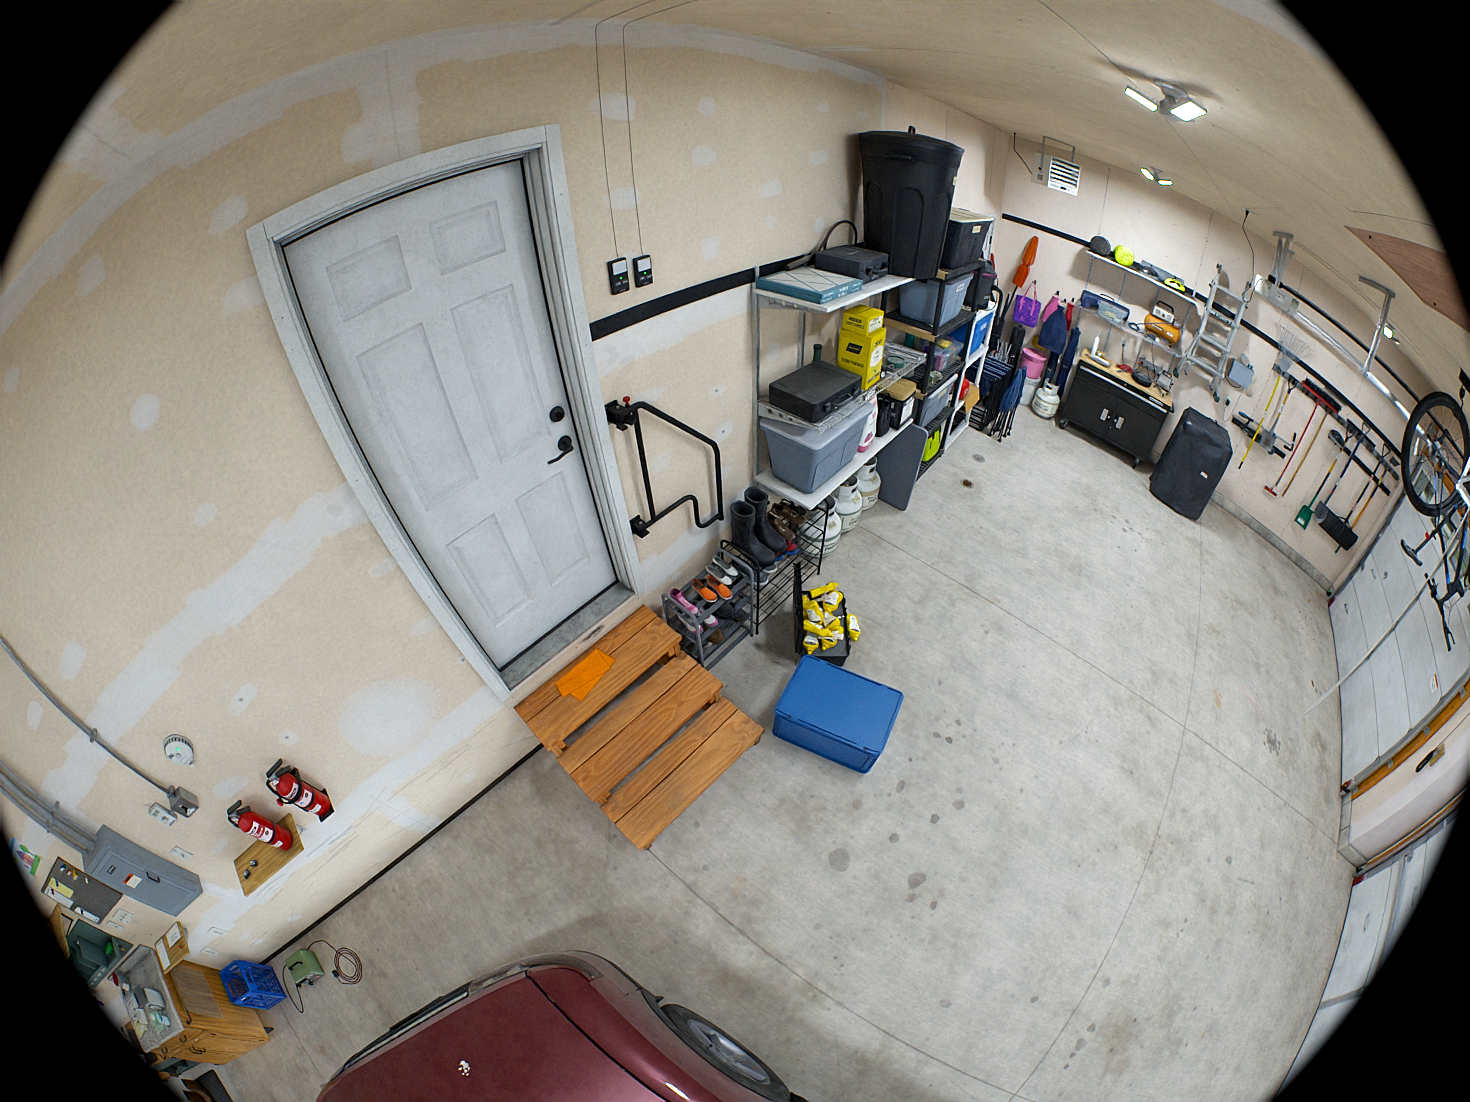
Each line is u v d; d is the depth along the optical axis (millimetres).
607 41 956
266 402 883
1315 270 1466
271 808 1265
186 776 886
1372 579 1793
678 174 1489
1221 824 1725
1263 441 3003
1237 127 443
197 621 882
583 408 1792
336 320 1005
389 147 772
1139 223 3061
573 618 2438
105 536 534
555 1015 1002
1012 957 1610
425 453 1464
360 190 773
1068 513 3833
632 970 1757
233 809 1002
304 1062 829
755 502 2672
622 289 1604
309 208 694
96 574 519
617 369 1812
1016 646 2951
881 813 2301
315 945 1503
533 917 1922
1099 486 4100
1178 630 2854
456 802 2237
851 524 3613
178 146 280
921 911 1895
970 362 3799
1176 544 3500
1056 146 3113
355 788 1638
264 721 1180
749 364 2388
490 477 1721
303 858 1459
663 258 1676
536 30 793
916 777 2423
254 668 1105
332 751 1482
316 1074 800
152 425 599
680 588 2934
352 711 1514
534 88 937
